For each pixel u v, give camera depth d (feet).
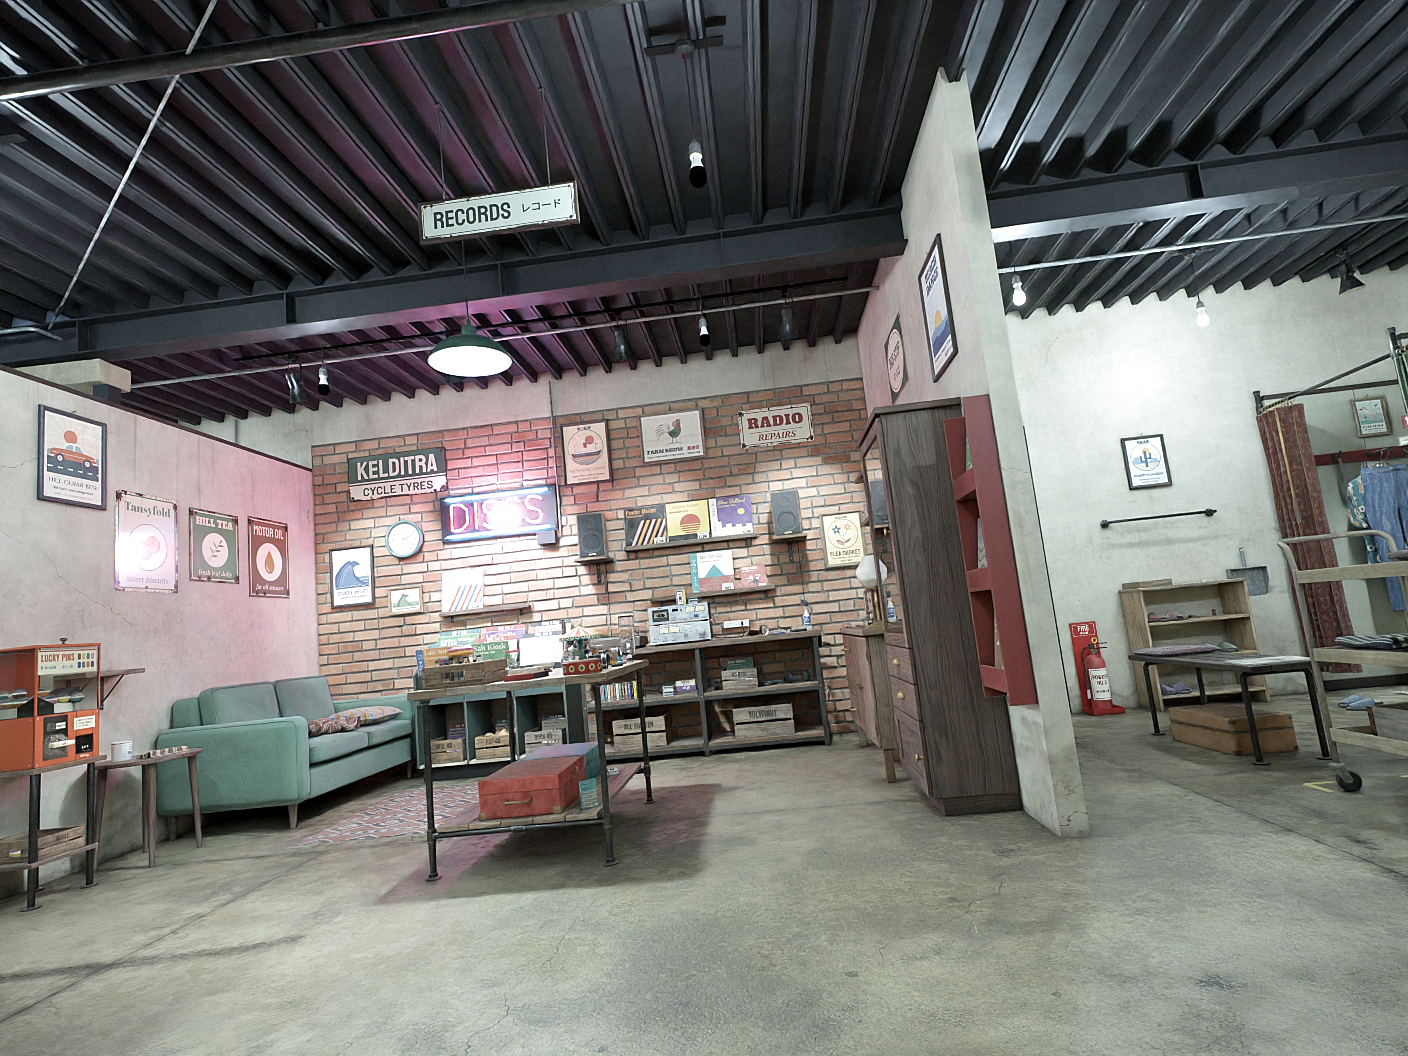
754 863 8.612
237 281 12.812
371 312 13.182
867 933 6.437
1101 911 6.410
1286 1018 4.641
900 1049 4.707
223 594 15.565
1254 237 14.620
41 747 10.268
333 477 19.126
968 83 10.042
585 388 18.848
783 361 18.505
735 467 18.286
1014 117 10.793
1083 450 17.625
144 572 13.636
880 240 12.567
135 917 9.086
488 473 18.786
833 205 12.213
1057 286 16.988
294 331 13.280
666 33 8.677
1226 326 17.708
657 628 16.676
